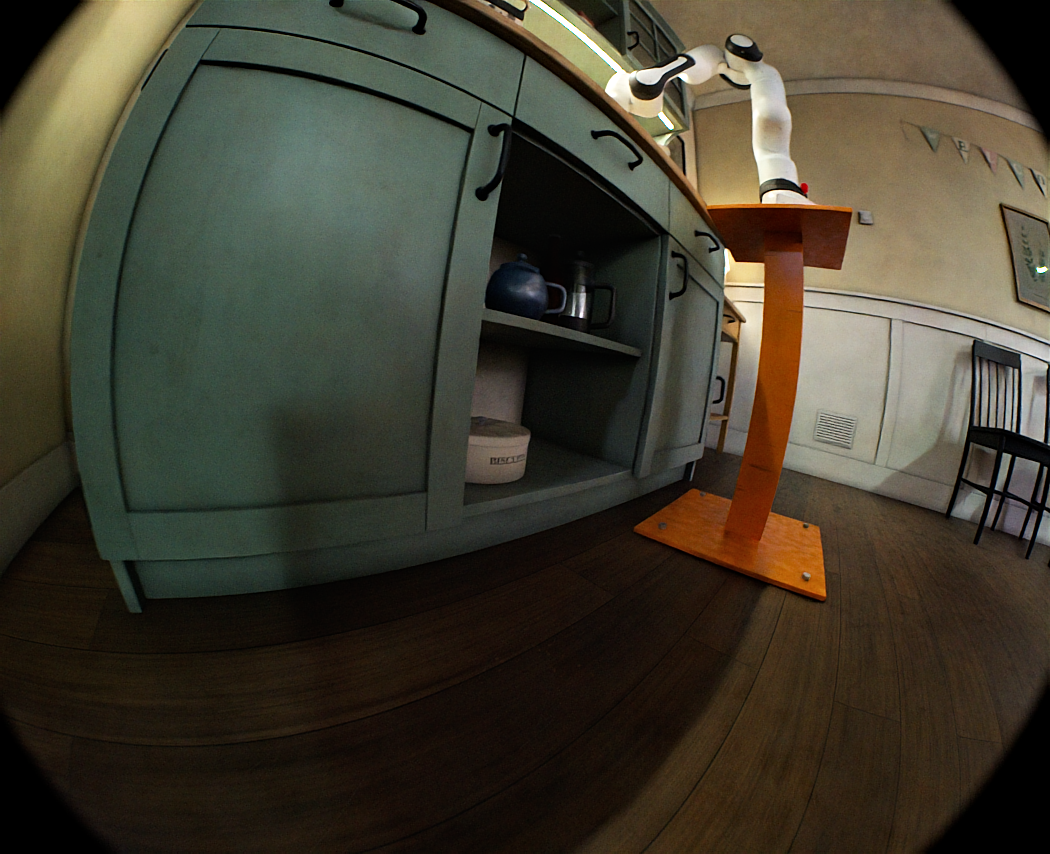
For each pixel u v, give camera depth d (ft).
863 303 3.652
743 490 2.220
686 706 0.837
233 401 0.877
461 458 1.493
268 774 0.391
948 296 2.216
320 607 1.154
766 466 2.093
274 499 1.015
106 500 0.540
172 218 0.586
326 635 1.013
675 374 2.813
